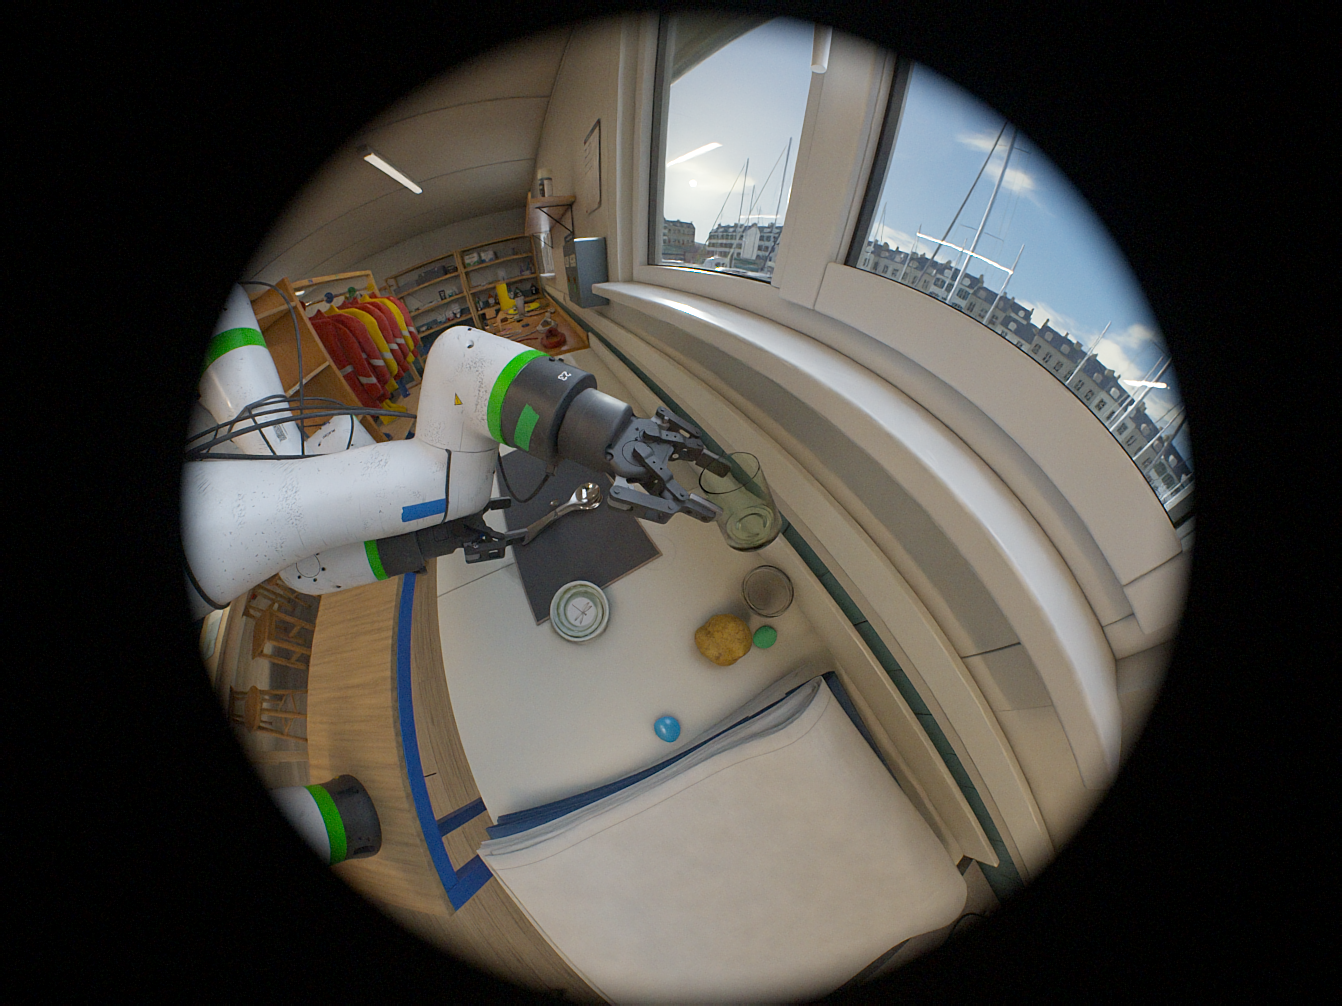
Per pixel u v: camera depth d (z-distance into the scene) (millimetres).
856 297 173
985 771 101
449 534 254
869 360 213
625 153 258
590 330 1050
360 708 156
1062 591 67
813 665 338
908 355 161
